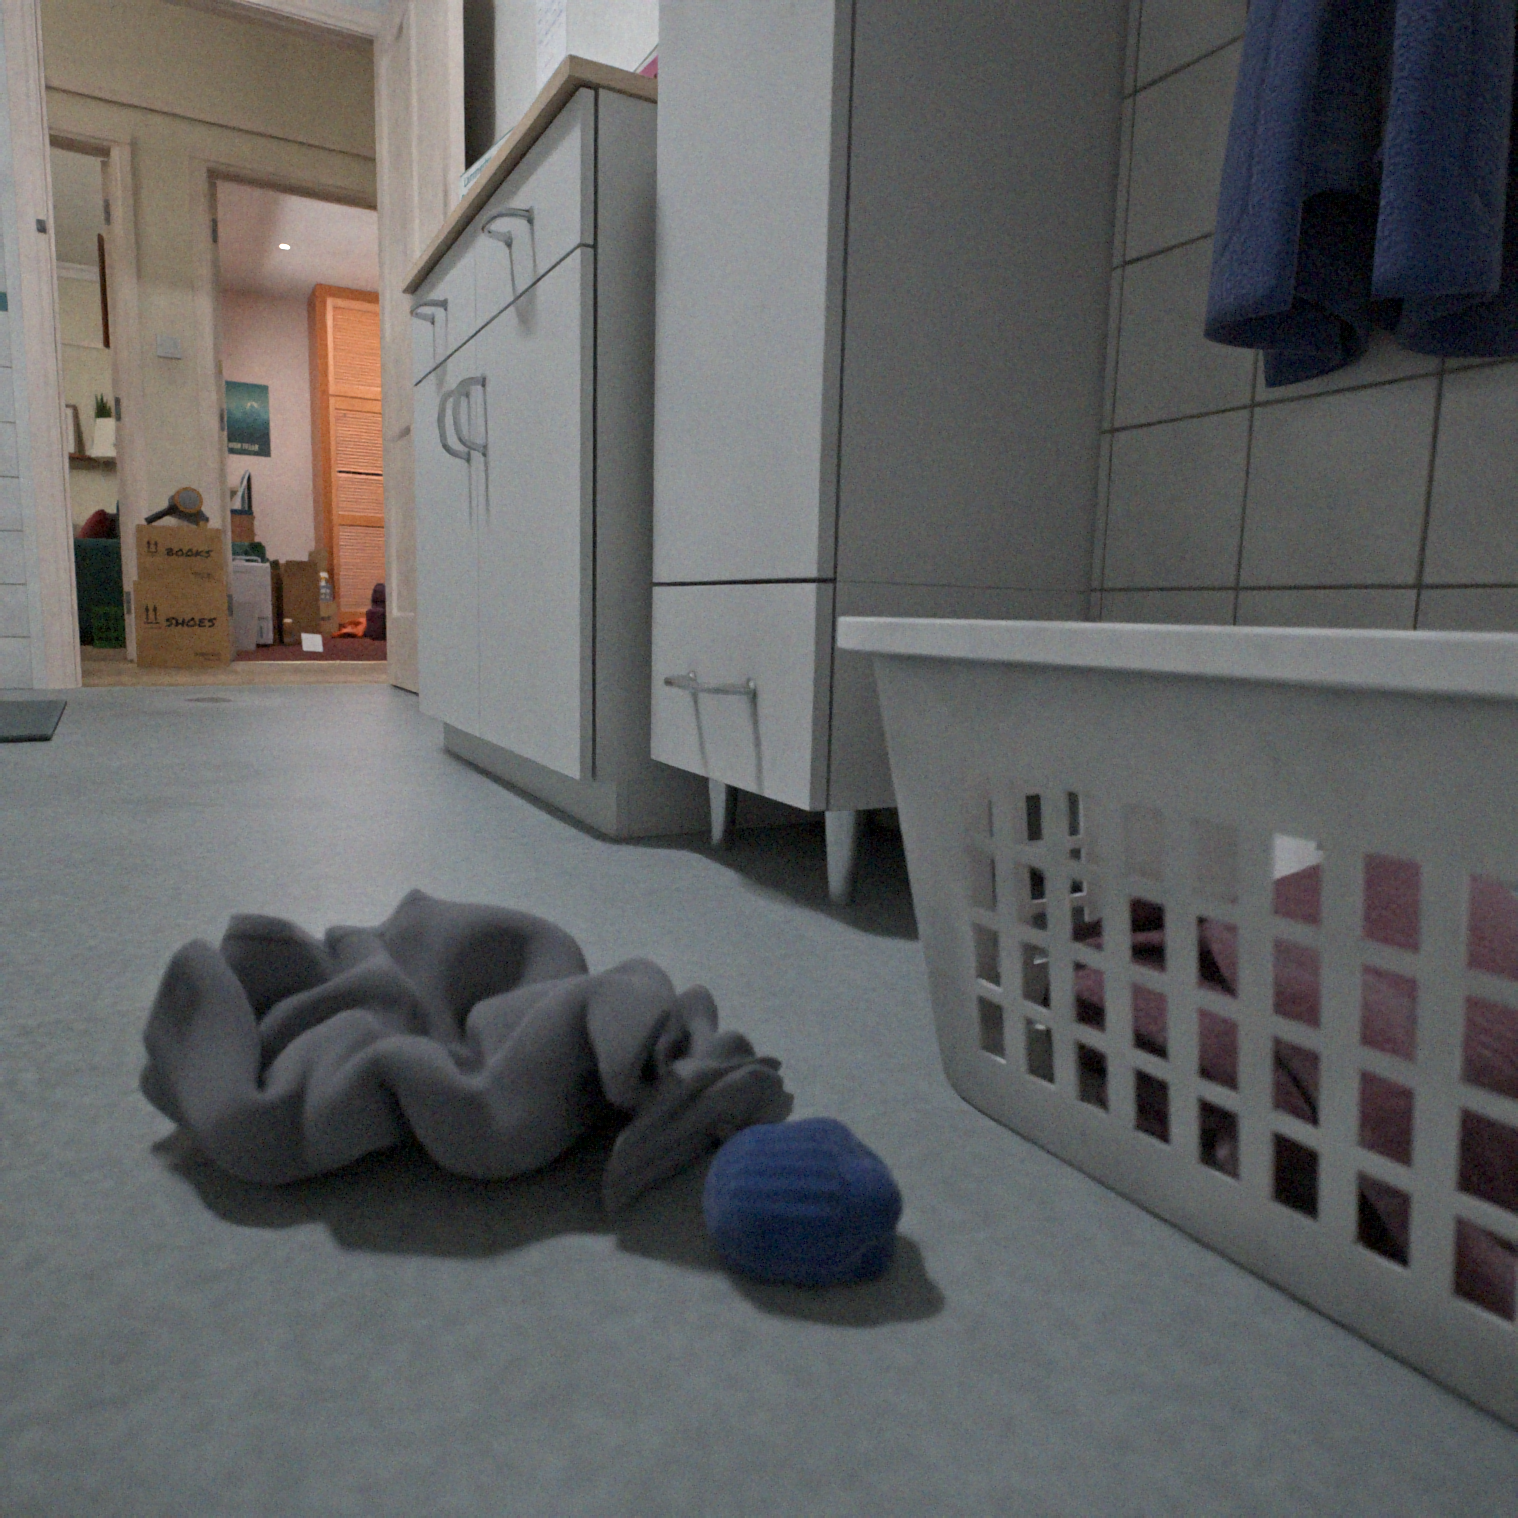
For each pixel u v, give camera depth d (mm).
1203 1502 328
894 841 1281
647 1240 457
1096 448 1019
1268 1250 433
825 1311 413
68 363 8180
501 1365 379
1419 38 622
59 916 898
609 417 1184
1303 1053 445
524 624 1385
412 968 604
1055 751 480
